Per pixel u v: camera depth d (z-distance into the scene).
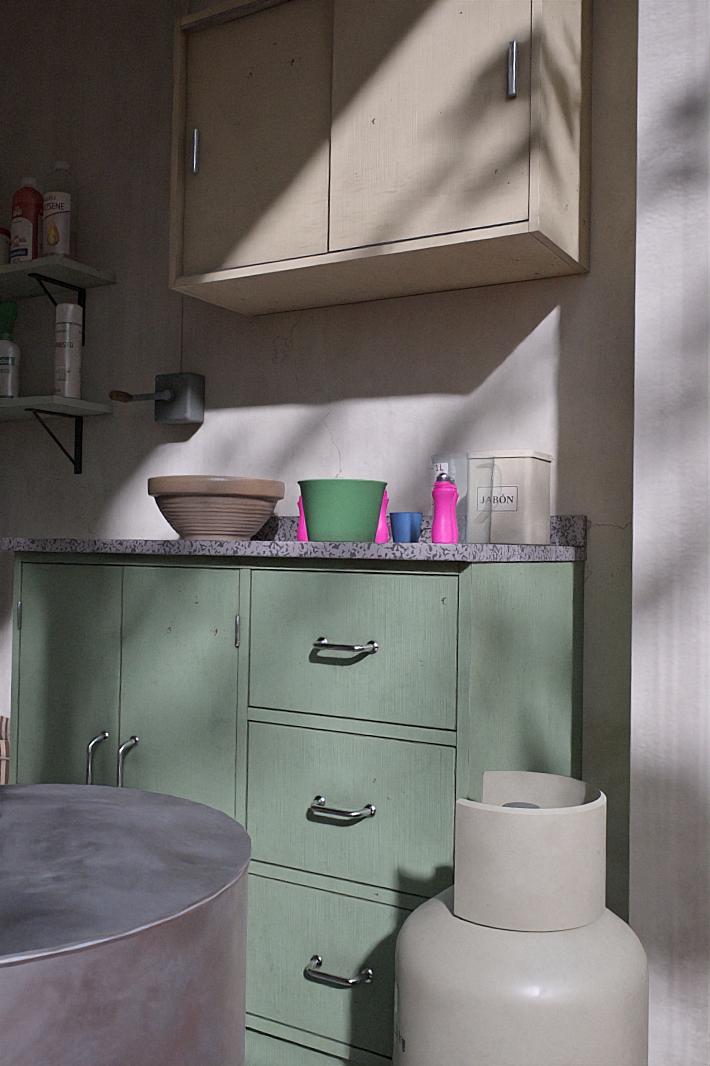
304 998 1.528
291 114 1.911
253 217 1.951
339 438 2.142
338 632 1.514
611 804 1.821
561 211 1.723
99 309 2.517
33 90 2.663
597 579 1.846
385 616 1.474
